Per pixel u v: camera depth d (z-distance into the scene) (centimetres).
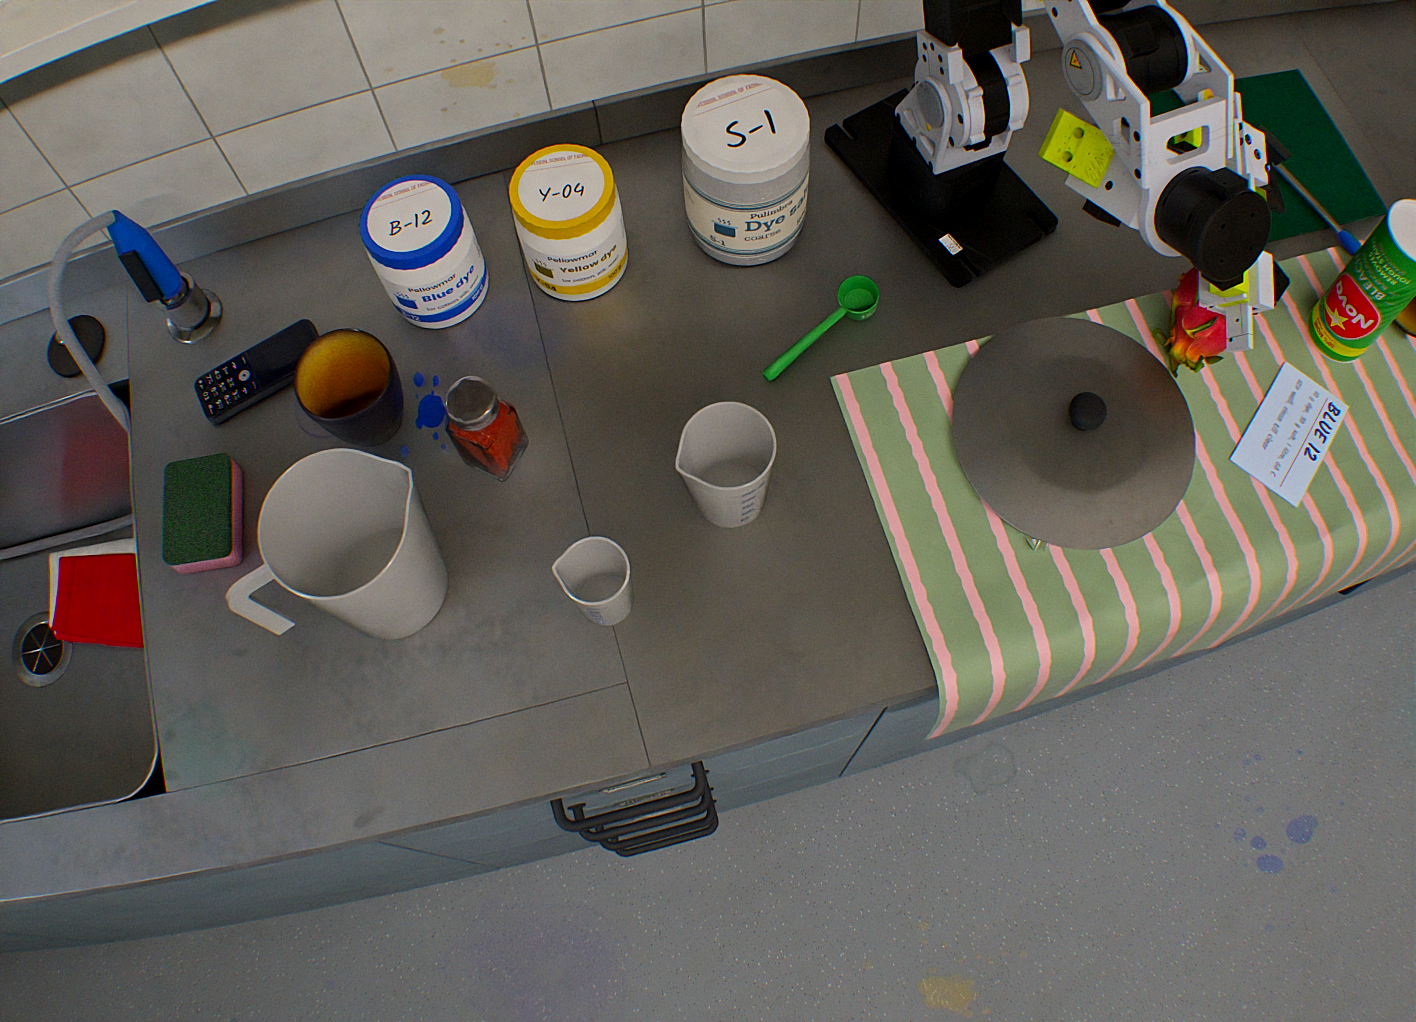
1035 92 110.1
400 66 92.1
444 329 100.6
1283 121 108.1
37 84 79.2
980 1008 154.5
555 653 88.3
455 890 164.1
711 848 166.1
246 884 109.7
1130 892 160.5
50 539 118.6
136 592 115.3
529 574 91.0
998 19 84.8
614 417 96.5
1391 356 96.8
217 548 89.1
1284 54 112.6
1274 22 114.6
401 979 158.3
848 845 165.7
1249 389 95.8
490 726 86.0
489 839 117.8
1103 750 169.9
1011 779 168.8
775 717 85.8
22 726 110.6
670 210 105.0
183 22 79.8
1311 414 94.3
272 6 81.6
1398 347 97.2
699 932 160.9
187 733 85.9
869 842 165.7
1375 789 164.1
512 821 108.5
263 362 98.3
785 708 86.0
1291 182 103.5
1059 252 102.2
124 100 84.6
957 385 96.7
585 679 87.4
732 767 113.2
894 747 140.5
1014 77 87.5
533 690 87.1
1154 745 169.8
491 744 85.4
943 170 96.6
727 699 86.5
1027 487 91.1
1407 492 90.6
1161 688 173.5
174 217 99.6
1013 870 163.0
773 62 104.6
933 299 100.4
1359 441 93.4
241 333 101.2
